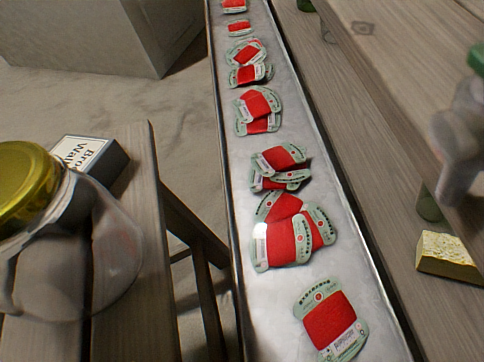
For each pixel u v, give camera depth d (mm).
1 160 200
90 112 1050
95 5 979
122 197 335
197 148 938
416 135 186
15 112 1052
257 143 575
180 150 933
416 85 208
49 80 1172
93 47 1103
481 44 101
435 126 114
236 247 439
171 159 910
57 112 1051
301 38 837
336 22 285
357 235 450
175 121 1018
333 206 485
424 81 210
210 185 848
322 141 557
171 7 1193
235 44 796
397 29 257
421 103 195
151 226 312
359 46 244
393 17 271
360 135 597
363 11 279
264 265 420
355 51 254
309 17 916
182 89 1130
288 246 429
